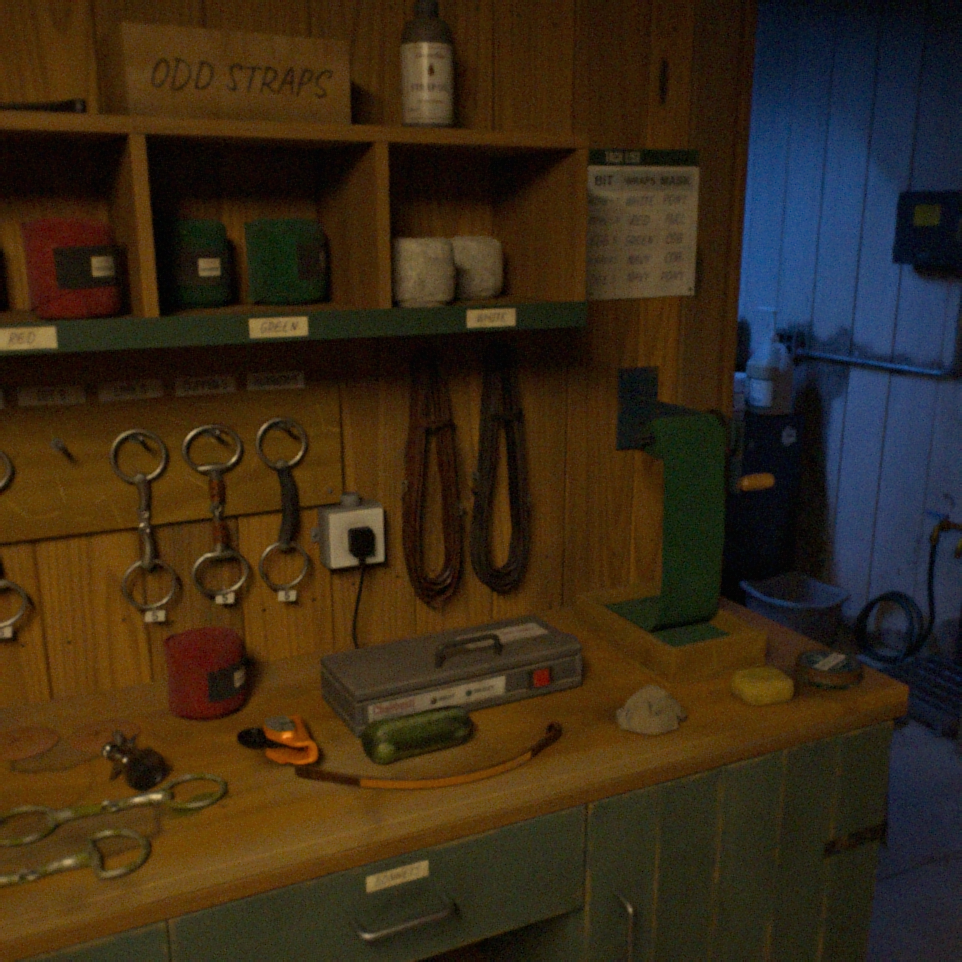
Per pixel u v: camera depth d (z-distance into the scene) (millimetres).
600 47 1609
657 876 1383
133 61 1179
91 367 1376
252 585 1566
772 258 4133
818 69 3808
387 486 1626
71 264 1148
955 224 3262
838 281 3840
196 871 1085
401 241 1344
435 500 1669
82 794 1230
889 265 3623
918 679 3409
